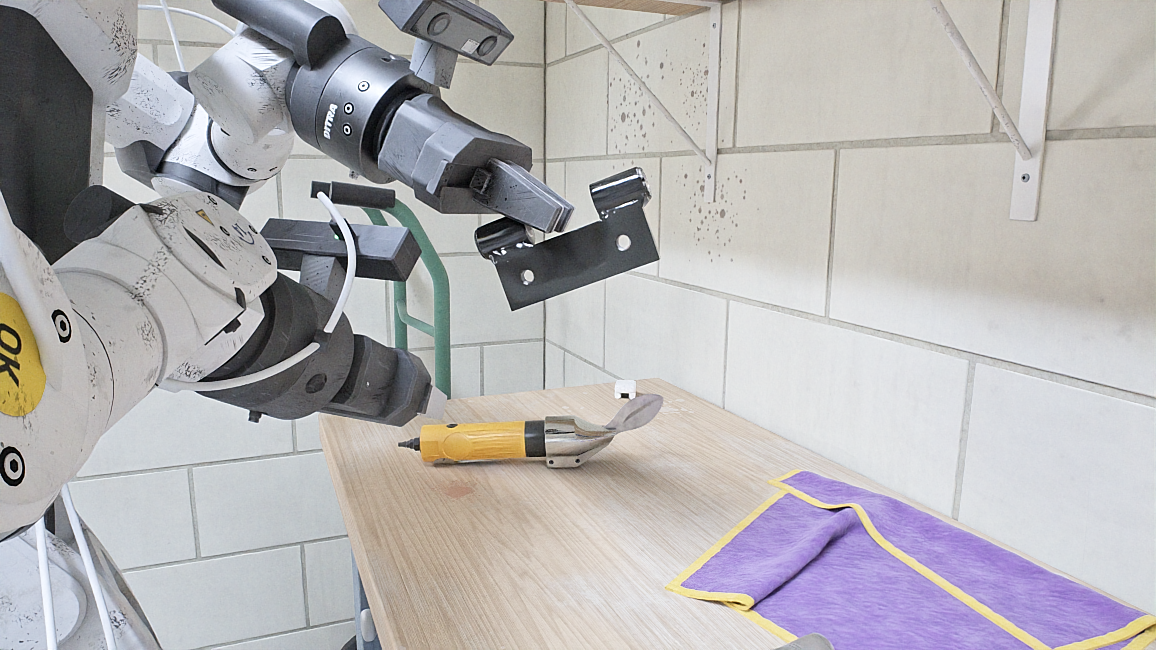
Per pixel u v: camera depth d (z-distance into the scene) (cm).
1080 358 60.8
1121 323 57.6
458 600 56.5
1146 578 56.8
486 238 52.1
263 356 44.2
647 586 58.7
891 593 57.3
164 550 149.3
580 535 67.2
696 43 109.4
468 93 157.9
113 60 42.2
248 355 44.1
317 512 160.3
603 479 79.9
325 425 96.5
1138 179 55.7
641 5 106.2
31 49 38.5
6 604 44.1
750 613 54.6
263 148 67.3
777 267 96.0
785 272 94.6
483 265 165.5
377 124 52.0
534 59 162.2
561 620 54.0
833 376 87.8
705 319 112.1
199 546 152.2
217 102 54.4
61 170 42.5
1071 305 61.2
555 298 166.7
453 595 57.2
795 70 90.3
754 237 99.9
